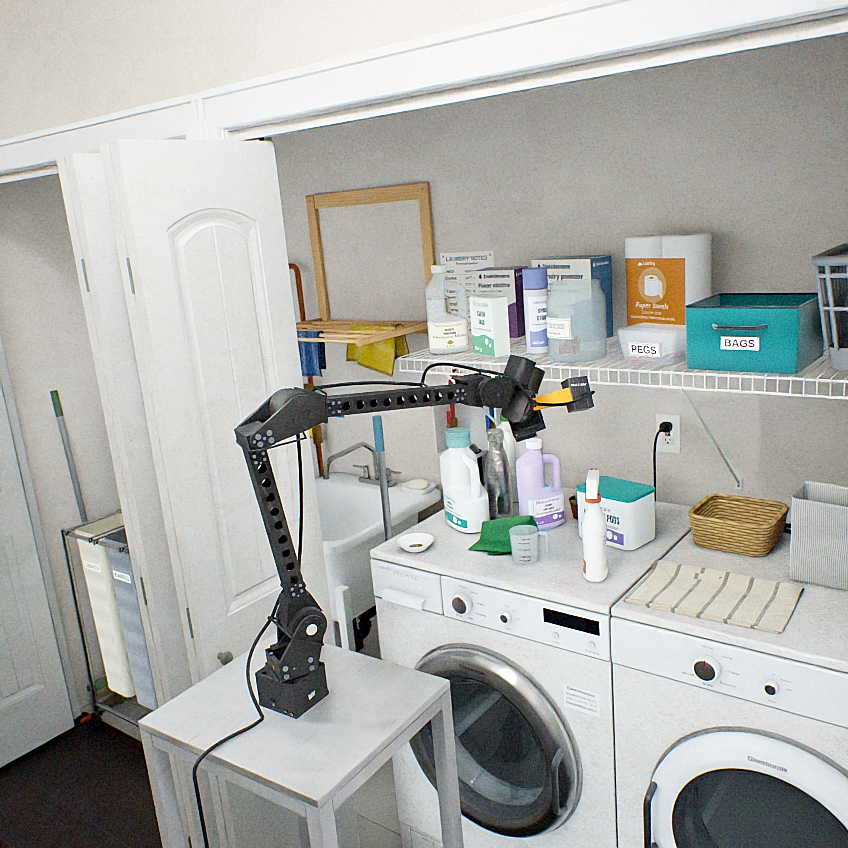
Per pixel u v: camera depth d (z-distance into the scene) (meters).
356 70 1.573
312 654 1.497
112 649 3.112
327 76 1.618
